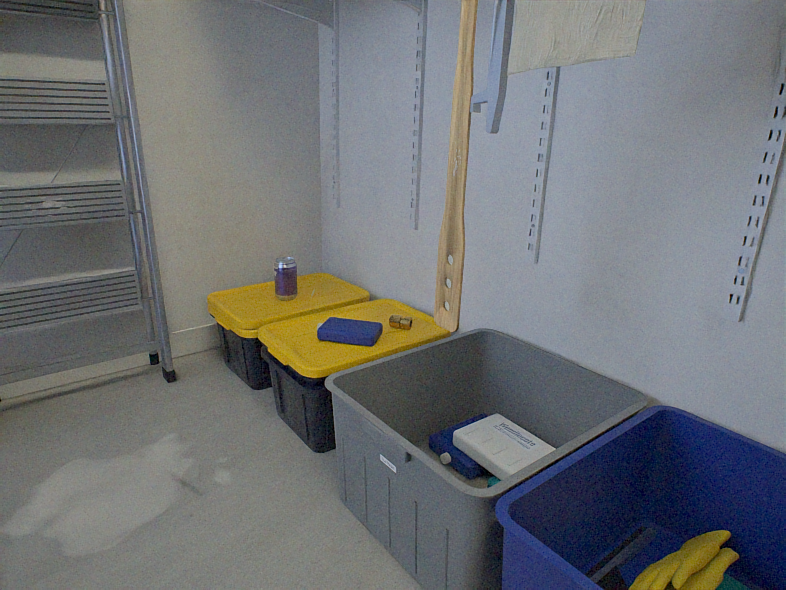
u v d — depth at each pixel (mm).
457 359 1228
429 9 1288
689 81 859
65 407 1388
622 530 954
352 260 1764
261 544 968
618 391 1013
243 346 1454
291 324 1357
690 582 766
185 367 1617
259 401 1440
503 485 733
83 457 1193
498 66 705
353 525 1017
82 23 1311
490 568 799
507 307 1255
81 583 879
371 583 893
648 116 920
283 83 1664
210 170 1598
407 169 1458
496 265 1260
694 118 862
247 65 1581
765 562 848
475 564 775
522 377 1197
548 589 640
